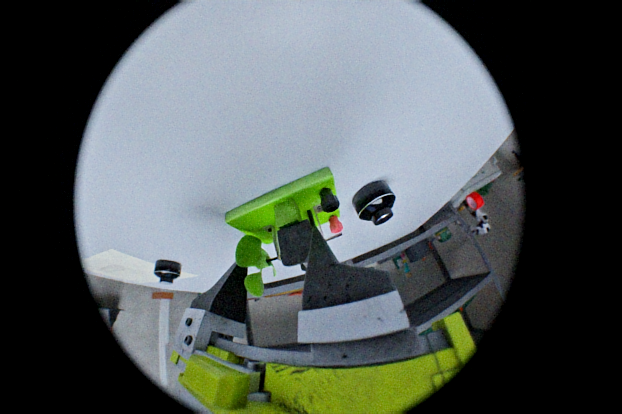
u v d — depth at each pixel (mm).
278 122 73
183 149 67
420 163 135
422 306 684
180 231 129
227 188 101
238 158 84
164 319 671
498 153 843
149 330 569
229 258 226
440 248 936
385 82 62
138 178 68
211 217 124
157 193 83
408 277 821
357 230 264
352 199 157
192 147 68
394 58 51
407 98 71
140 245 130
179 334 65
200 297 90
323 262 65
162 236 127
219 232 149
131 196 75
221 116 61
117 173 58
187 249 166
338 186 134
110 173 55
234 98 56
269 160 92
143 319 568
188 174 81
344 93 66
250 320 972
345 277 51
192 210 109
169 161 69
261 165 93
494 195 967
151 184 75
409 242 673
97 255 120
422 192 207
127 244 121
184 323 71
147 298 664
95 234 88
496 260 688
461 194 657
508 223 774
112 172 56
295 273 517
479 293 636
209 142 70
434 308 566
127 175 62
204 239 154
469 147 131
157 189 80
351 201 164
